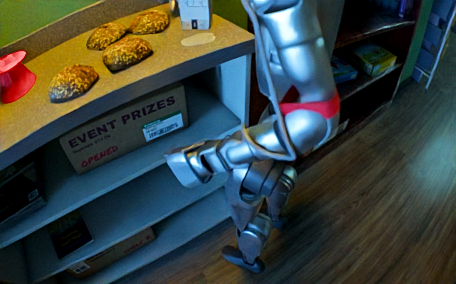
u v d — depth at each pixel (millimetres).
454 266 998
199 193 957
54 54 612
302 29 309
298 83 348
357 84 1316
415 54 1852
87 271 891
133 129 697
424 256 1071
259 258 1096
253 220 833
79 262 829
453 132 1716
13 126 412
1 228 511
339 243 1180
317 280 1060
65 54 602
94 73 493
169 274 1076
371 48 1474
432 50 1996
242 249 954
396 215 1263
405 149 1588
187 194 953
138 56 530
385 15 1261
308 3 294
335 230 1229
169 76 541
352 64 1448
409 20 1287
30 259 704
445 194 1325
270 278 1076
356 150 1582
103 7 679
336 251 1153
